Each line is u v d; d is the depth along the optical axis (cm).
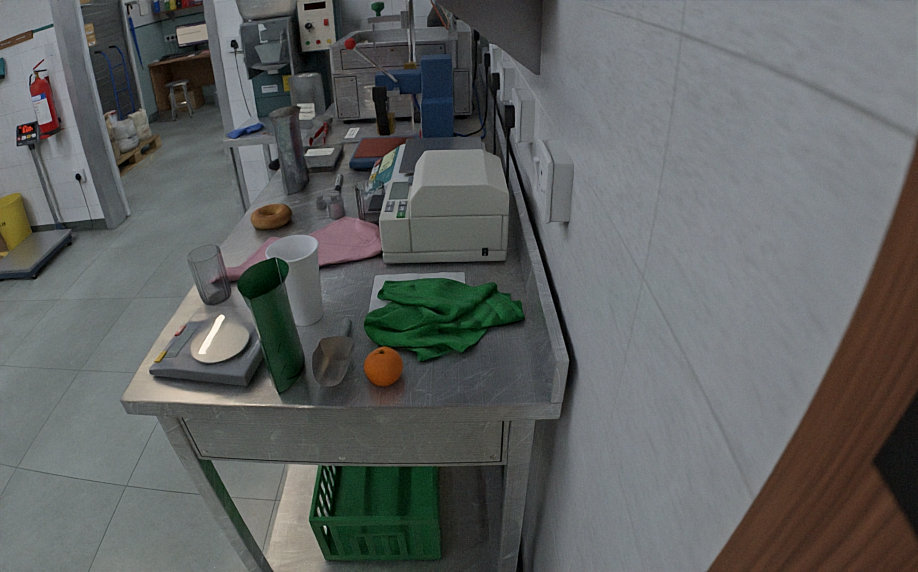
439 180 95.8
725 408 28.6
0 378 201.2
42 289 269.1
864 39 15.2
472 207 96.4
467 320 86.1
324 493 126.4
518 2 83.4
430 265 103.4
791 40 20.0
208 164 434.6
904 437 13.5
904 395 13.9
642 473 42.9
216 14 259.5
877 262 15.4
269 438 81.5
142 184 406.1
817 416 19.0
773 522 21.6
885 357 15.0
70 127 290.4
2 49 253.3
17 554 128.4
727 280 28.5
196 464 85.6
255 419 73.8
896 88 14.0
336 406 72.3
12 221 300.0
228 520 96.1
